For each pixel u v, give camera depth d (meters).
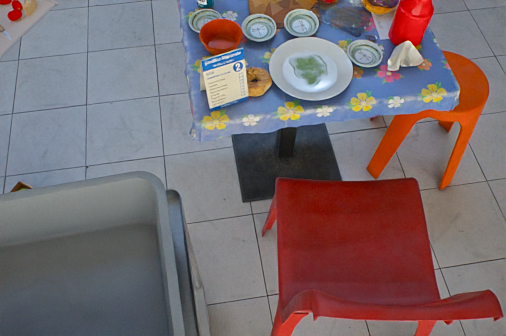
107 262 0.968
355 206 1.412
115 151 2.028
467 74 1.668
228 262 1.780
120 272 0.957
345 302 0.907
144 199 0.959
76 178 1.960
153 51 2.323
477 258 1.793
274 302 1.705
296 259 1.331
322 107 1.209
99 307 0.922
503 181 1.963
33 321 0.908
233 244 1.817
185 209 1.891
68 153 2.022
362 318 0.888
